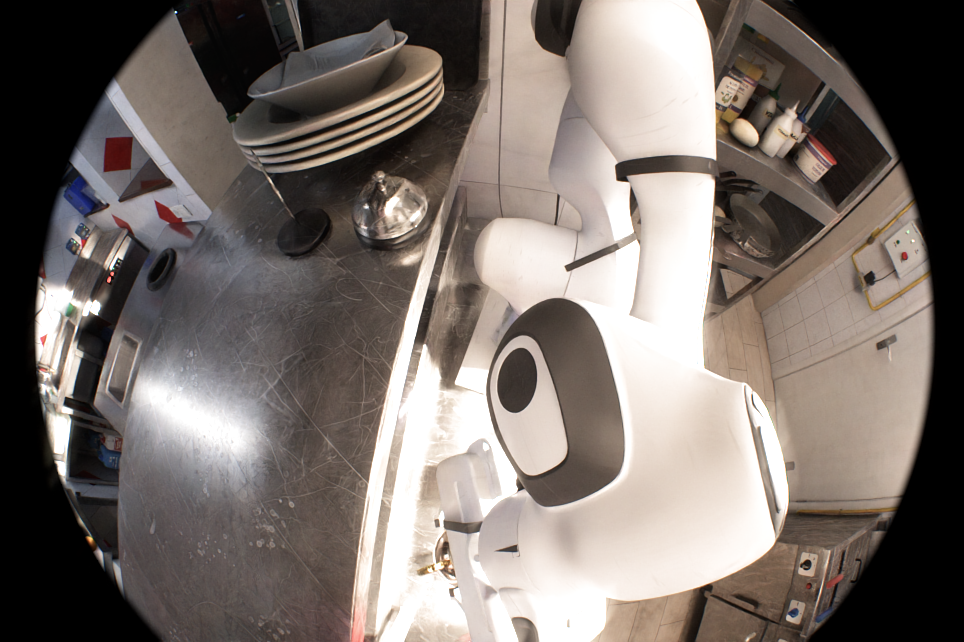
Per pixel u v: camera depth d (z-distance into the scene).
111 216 0.860
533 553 0.128
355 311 0.263
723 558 0.063
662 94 0.121
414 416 0.579
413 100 0.274
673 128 0.136
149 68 0.312
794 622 0.361
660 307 0.207
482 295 0.772
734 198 0.842
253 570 0.164
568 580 0.112
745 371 1.607
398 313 0.263
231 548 0.168
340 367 0.243
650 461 0.096
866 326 0.781
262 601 0.151
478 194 0.801
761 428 0.073
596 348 0.125
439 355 0.709
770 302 1.646
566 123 0.306
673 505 0.081
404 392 0.549
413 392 0.550
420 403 0.621
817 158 0.415
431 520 0.565
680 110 0.124
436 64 0.286
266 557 0.171
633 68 0.117
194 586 0.139
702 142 0.137
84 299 0.774
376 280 0.276
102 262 0.882
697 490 0.077
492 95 0.513
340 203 0.317
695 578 0.070
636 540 0.087
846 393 0.887
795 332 1.401
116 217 0.879
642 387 0.110
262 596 0.154
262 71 1.621
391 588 0.476
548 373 0.127
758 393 1.544
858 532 0.388
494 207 0.841
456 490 0.250
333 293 0.270
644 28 0.099
